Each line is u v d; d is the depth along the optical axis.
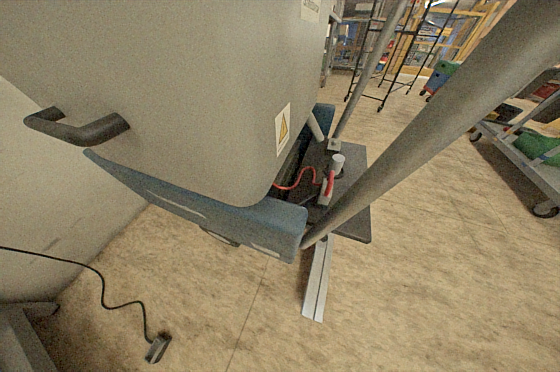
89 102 0.120
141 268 0.577
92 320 0.453
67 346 0.401
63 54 0.082
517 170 0.914
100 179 0.568
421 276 0.530
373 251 0.603
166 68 0.068
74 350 0.396
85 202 0.537
